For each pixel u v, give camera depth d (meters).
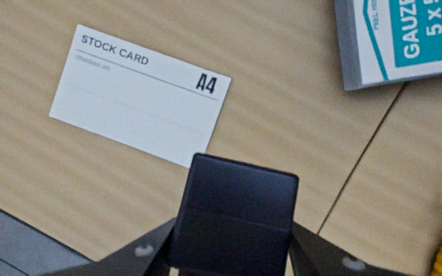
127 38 0.200
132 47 0.197
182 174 0.197
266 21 0.187
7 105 0.213
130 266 0.079
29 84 0.211
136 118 0.198
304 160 0.185
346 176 0.182
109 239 0.205
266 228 0.100
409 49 0.150
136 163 0.201
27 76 0.211
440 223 0.176
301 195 0.186
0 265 1.192
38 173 0.211
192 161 0.104
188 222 0.099
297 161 0.186
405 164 0.177
